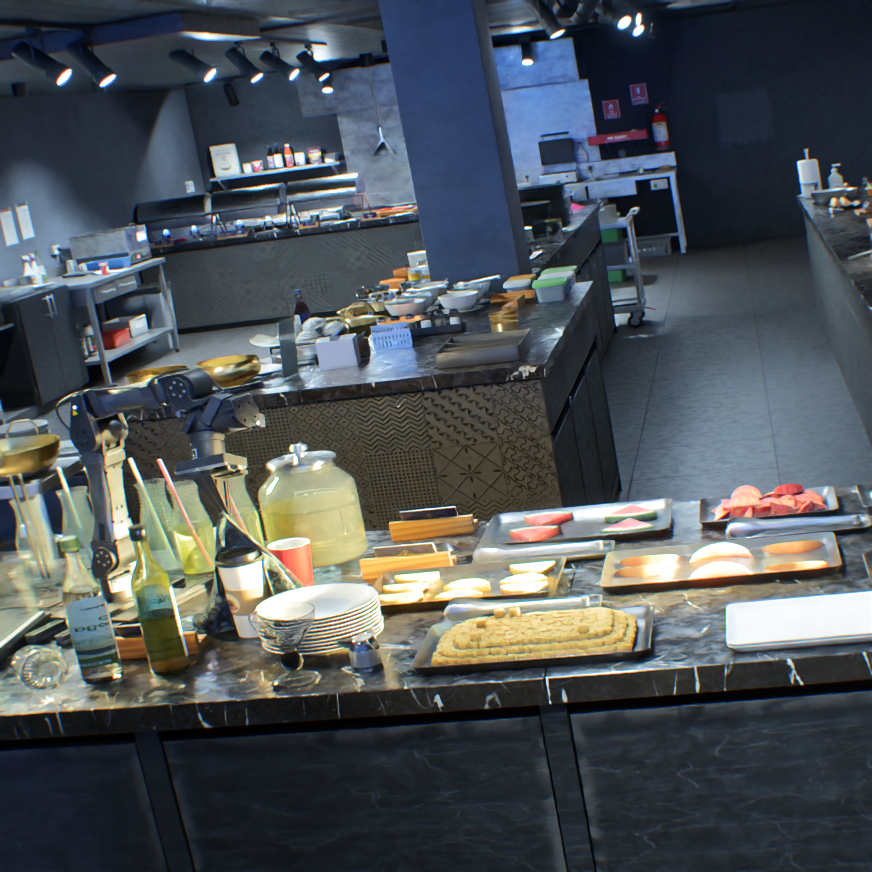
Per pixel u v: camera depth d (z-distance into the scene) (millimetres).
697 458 7413
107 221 14347
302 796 2665
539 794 2602
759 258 14821
